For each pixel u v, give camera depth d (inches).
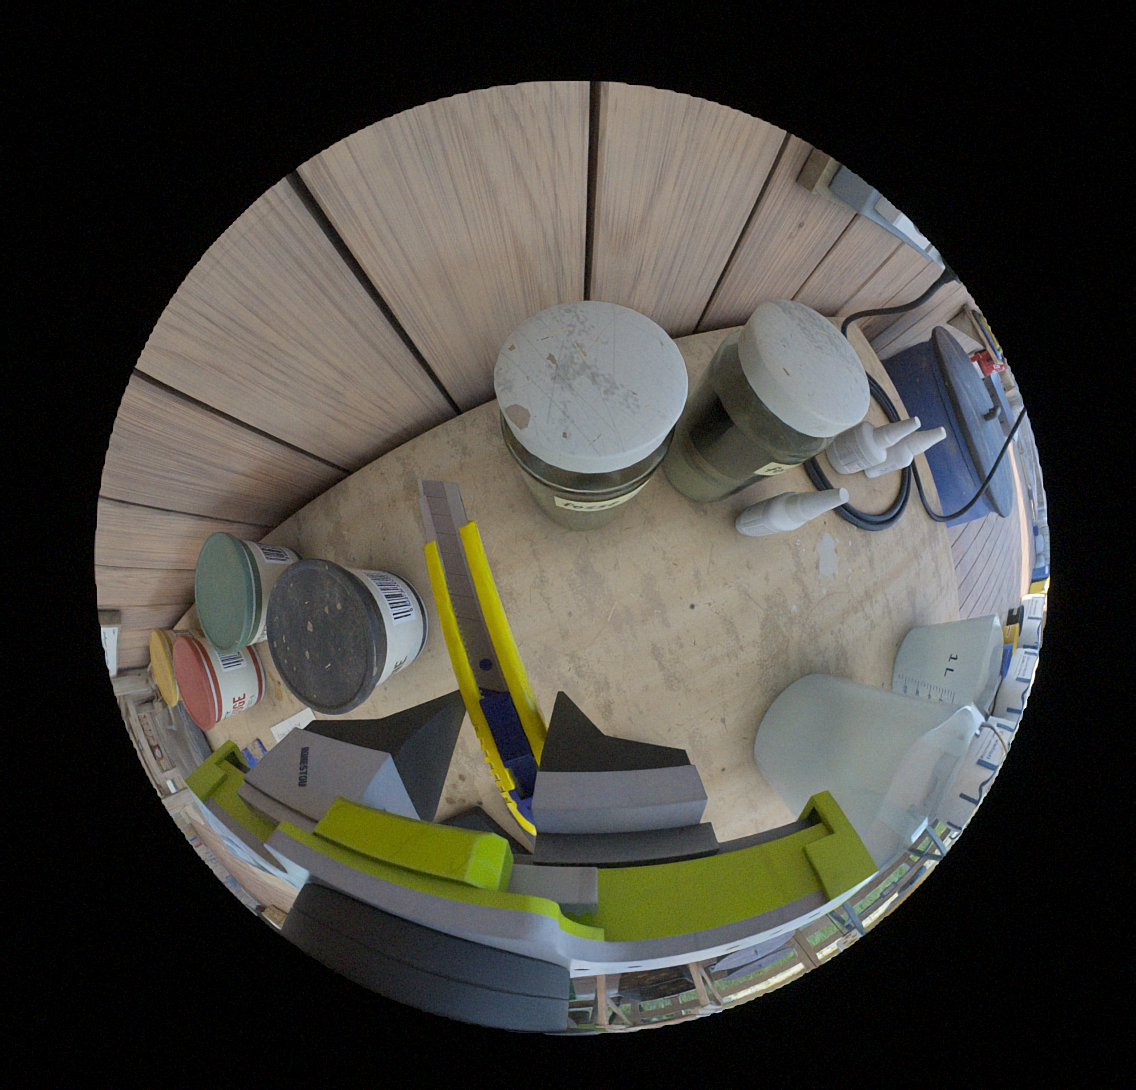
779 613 10.78
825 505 6.66
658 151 3.23
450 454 11.08
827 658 10.68
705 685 10.70
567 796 2.35
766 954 28.18
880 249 5.43
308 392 6.88
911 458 8.29
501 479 11.03
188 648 6.96
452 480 11.04
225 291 2.27
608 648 10.78
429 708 4.10
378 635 7.14
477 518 10.98
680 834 2.16
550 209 4.81
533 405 4.25
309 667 6.94
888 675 10.59
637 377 4.27
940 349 8.72
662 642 10.77
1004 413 23.95
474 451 11.08
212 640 6.95
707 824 2.21
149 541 5.50
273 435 7.46
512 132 2.31
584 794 2.36
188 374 3.10
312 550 10.98
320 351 5.88
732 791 10.49
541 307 8.30
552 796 2.35
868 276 8.03
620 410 4.24
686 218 5.71
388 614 8.14
